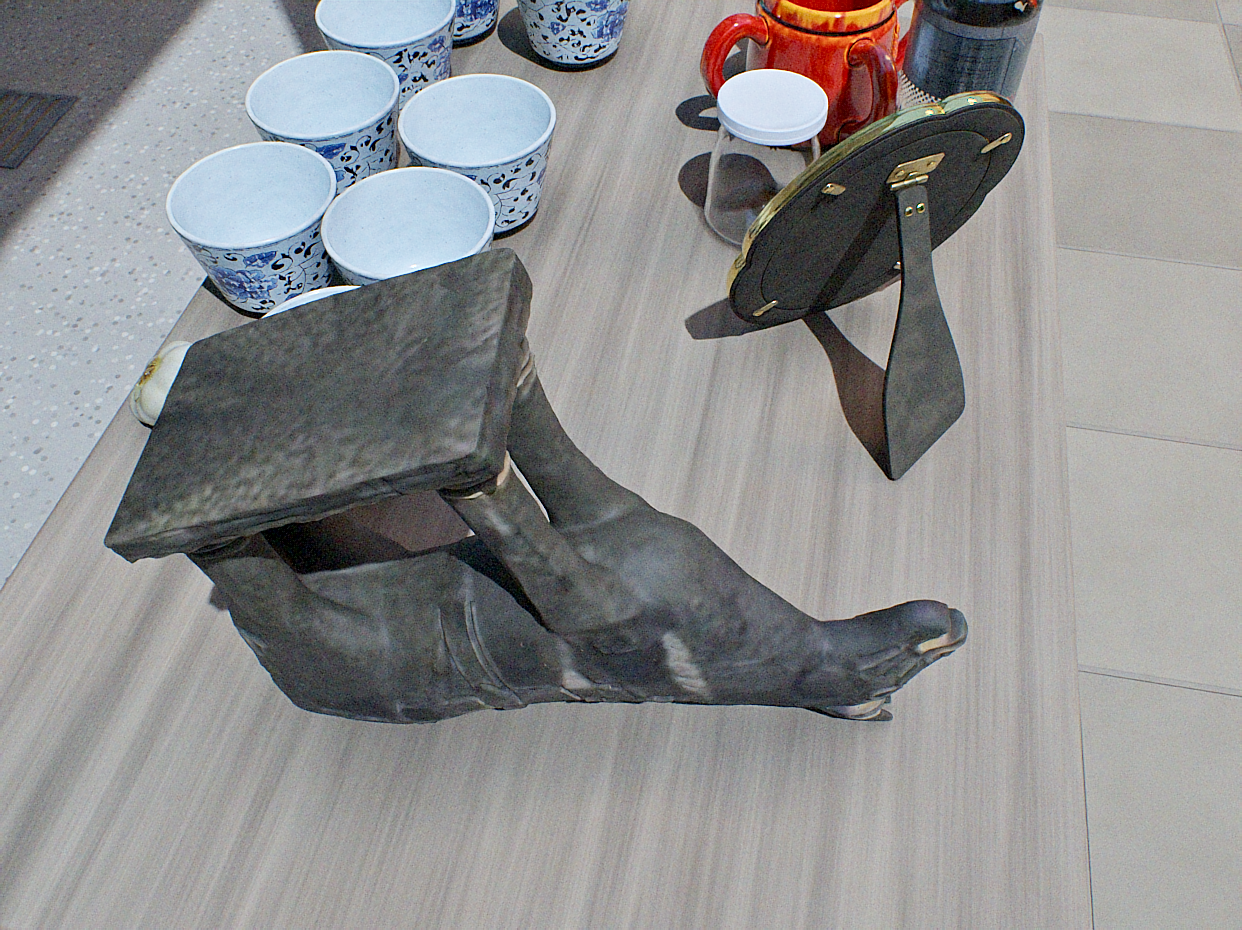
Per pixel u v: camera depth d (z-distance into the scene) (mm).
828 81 684
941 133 471
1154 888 877
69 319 1294
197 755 465
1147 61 1634
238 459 334
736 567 413
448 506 547
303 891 430
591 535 397
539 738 470
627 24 831
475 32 800
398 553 440
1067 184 1447
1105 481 1137
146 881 432
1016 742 468
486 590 406
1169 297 1311
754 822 447
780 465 563
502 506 334
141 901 427
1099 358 1247
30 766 462
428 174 607
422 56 705
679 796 454
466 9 778
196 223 614
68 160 1489
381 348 339
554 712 478
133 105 1570
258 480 323
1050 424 580
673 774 460
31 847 440
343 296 368
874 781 457
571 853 439
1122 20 1707
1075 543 1088
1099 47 1658
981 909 424
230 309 637
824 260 558
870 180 488
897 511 544
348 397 330
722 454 568
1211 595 1050
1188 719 969
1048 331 623
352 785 457
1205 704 978
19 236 1390
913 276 516
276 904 427
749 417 583
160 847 441
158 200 1433
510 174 622
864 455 567
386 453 306
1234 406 1201
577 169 718
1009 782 457
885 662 425
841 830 444
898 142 463
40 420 1195
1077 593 1052
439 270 353
